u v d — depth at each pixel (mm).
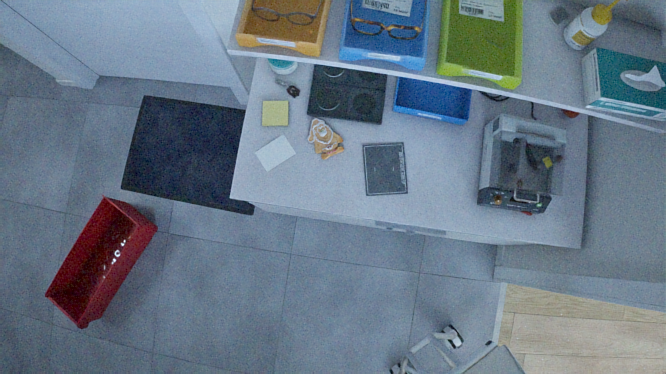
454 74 846
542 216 1271
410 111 1270
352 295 2027
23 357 1966
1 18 1340
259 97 1306
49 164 2089
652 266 932
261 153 1286
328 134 1287
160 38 1608
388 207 1271
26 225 2050
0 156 2093
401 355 1995
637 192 1042
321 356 1993
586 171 1288
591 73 825
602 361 1988
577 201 1277
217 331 2002
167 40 1623
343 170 1283
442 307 2022
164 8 1353
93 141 2103
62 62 1801
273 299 2022
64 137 2106
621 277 1058
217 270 2035
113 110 2123
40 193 2071
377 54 817
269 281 2032
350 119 1287
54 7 1361
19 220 2053
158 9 1362
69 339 1984
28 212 2059
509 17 871
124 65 1954
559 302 2025
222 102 2128
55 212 2060
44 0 1306
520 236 1264
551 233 1265
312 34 861
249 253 2046
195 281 2028
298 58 867
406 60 823
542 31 876
